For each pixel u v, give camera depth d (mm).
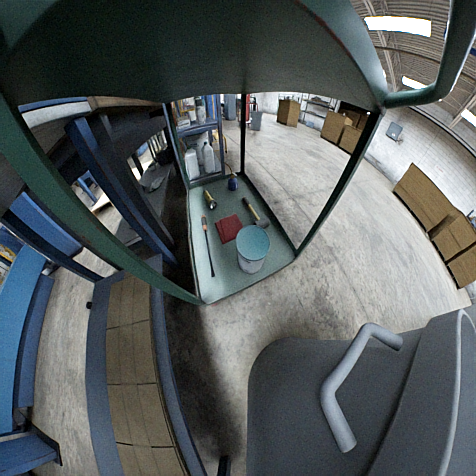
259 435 88
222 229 708
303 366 174
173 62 78
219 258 612
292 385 143
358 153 189
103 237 71
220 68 137
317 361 159
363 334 79
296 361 210
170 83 155
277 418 96
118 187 247
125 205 284
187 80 172
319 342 250
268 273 576
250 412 176
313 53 56
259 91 412
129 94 107
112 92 63
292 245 642
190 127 743
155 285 181
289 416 86
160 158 1024
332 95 165
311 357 187
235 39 57
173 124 536
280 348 360
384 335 62
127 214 307
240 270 581
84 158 115
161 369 260
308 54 61
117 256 95
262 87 313
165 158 1039
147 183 956
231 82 256
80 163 168
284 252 644
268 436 75
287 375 182
